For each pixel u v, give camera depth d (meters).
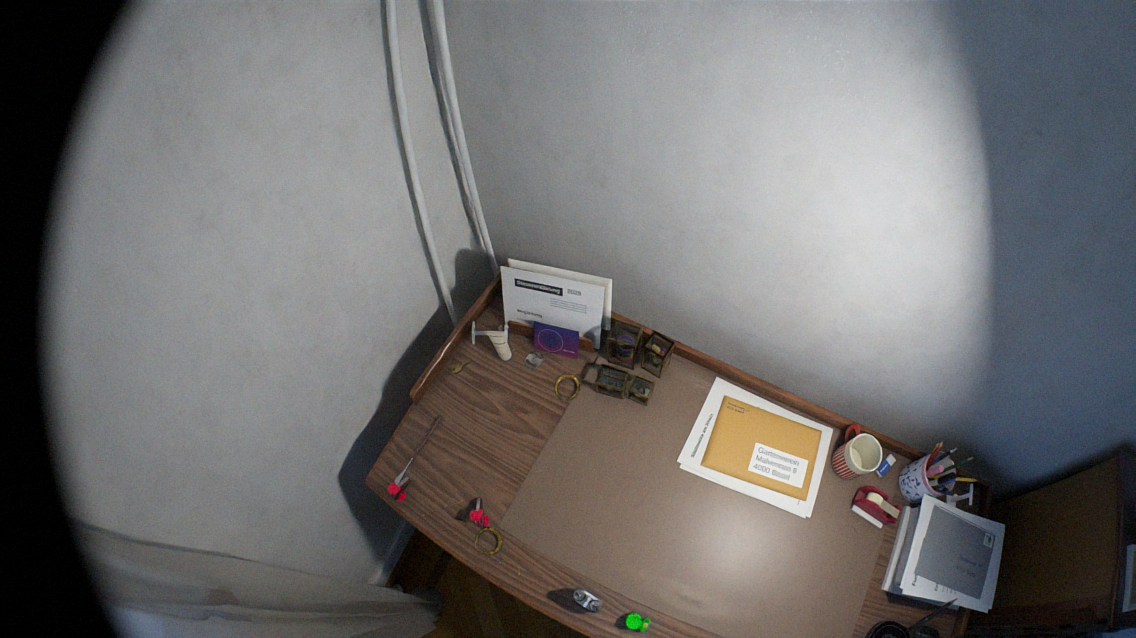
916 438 0.943
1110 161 0.273
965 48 0.307
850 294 0.693
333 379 0.710
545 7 0.482
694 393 0.888
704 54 0.471
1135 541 0.379
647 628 0.632
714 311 0.912
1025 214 0.409
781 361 0.947
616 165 0.697
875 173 0.498
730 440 0.833
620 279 0.972
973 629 0.800
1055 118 0.294
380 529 1.020
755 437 0.841
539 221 0.926
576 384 0.862
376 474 0.701
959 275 0.545
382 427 0.932
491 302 0.950
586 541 0.706
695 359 0.912
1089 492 0.564
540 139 0.715
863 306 0.699
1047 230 0.401
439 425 0.781
